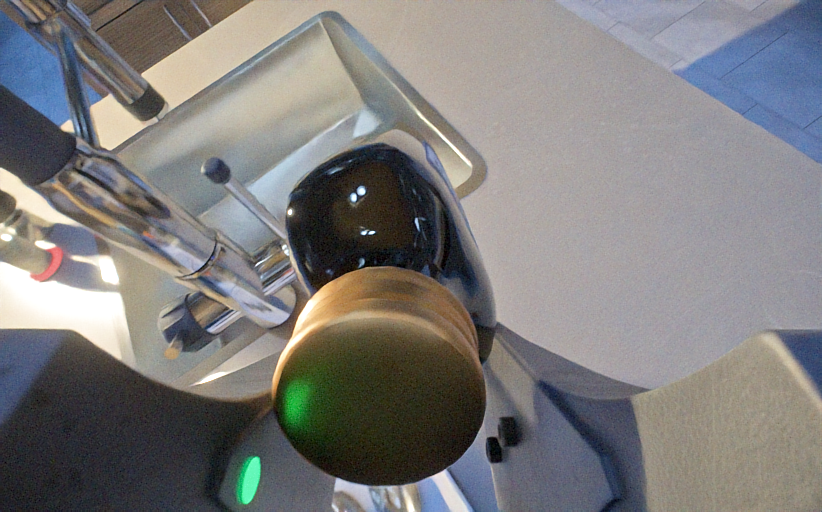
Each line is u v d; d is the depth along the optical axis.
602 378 0.076
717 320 0.382
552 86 0.540
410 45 0.641
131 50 1.665
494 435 0.112
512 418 0.092
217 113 0.751
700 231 0.419
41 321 0.594
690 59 1.580
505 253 0.461
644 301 0.405
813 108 1.382
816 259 0.383
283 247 0.345
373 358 0.061
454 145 0.539
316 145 0.884
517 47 0.584
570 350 0.403
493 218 0.483
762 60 1.502
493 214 0.485
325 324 0.060
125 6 1.563
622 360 0.388
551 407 0.068
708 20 1.633
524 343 0.099
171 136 0.738
